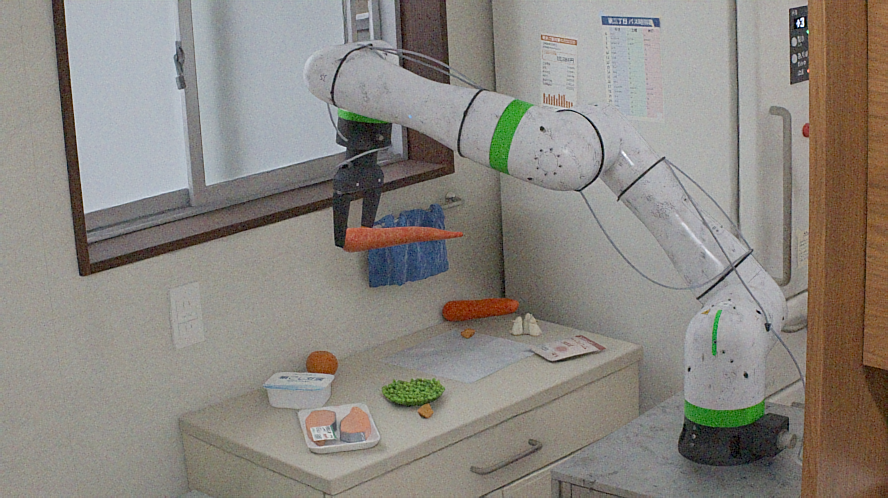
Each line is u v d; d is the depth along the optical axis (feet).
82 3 8.947
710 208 9.743
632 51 9.900
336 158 10.487
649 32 9.764
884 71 4.810
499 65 10.788
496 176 11.120
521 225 10.994
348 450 8.718
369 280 10.293
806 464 5.068
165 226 9.462
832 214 4.832
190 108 9.539
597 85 10.187
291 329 9.949
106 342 8.918
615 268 10.445
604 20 10.005
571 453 9.932
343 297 10.234
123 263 8.884
